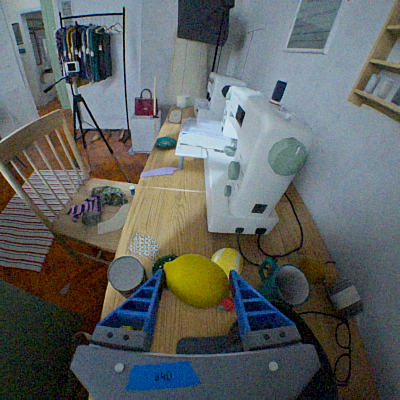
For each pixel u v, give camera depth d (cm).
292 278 30.6
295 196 60.3
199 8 83.8
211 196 41.4
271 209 37.2
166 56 164.9
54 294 79.3
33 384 32.0
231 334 18.0
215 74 76.2
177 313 28.9
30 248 92.2
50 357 44.2
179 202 48.1
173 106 110.6
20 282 76.1
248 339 9.8
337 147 46.5
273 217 39.8
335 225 46.9
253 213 38.0
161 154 63.6
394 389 17.6
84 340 53.6
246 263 38.6
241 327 11.6
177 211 45.8
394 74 24.1
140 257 35.1
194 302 14.7
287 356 7.8
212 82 77.8
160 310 28.7
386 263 28.8
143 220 41.8
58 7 99.4
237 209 36.7
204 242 40.7
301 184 65.8
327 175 51.4
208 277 15.0
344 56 37.5
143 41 147.9
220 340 26.4
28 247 92.2
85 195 80.2
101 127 228.6
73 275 90.6
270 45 87.9
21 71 143.2
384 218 30.7
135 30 139.3
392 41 21.3
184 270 15.1
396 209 27.7
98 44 122.5
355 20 29.5
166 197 48.6
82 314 77.2
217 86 75.0
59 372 46.7
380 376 21.5
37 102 289.0
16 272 79.0
